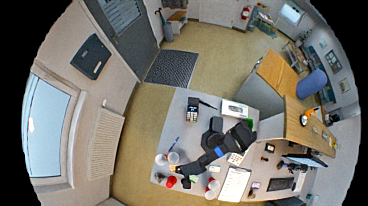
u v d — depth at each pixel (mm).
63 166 468
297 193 632
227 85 1668
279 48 1964
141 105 1625
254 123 799
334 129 436
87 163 799
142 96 1655
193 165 433
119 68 1095
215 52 1816
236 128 343
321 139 400
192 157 761
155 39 1574
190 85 1672
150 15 1048
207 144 715
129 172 1430
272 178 704
